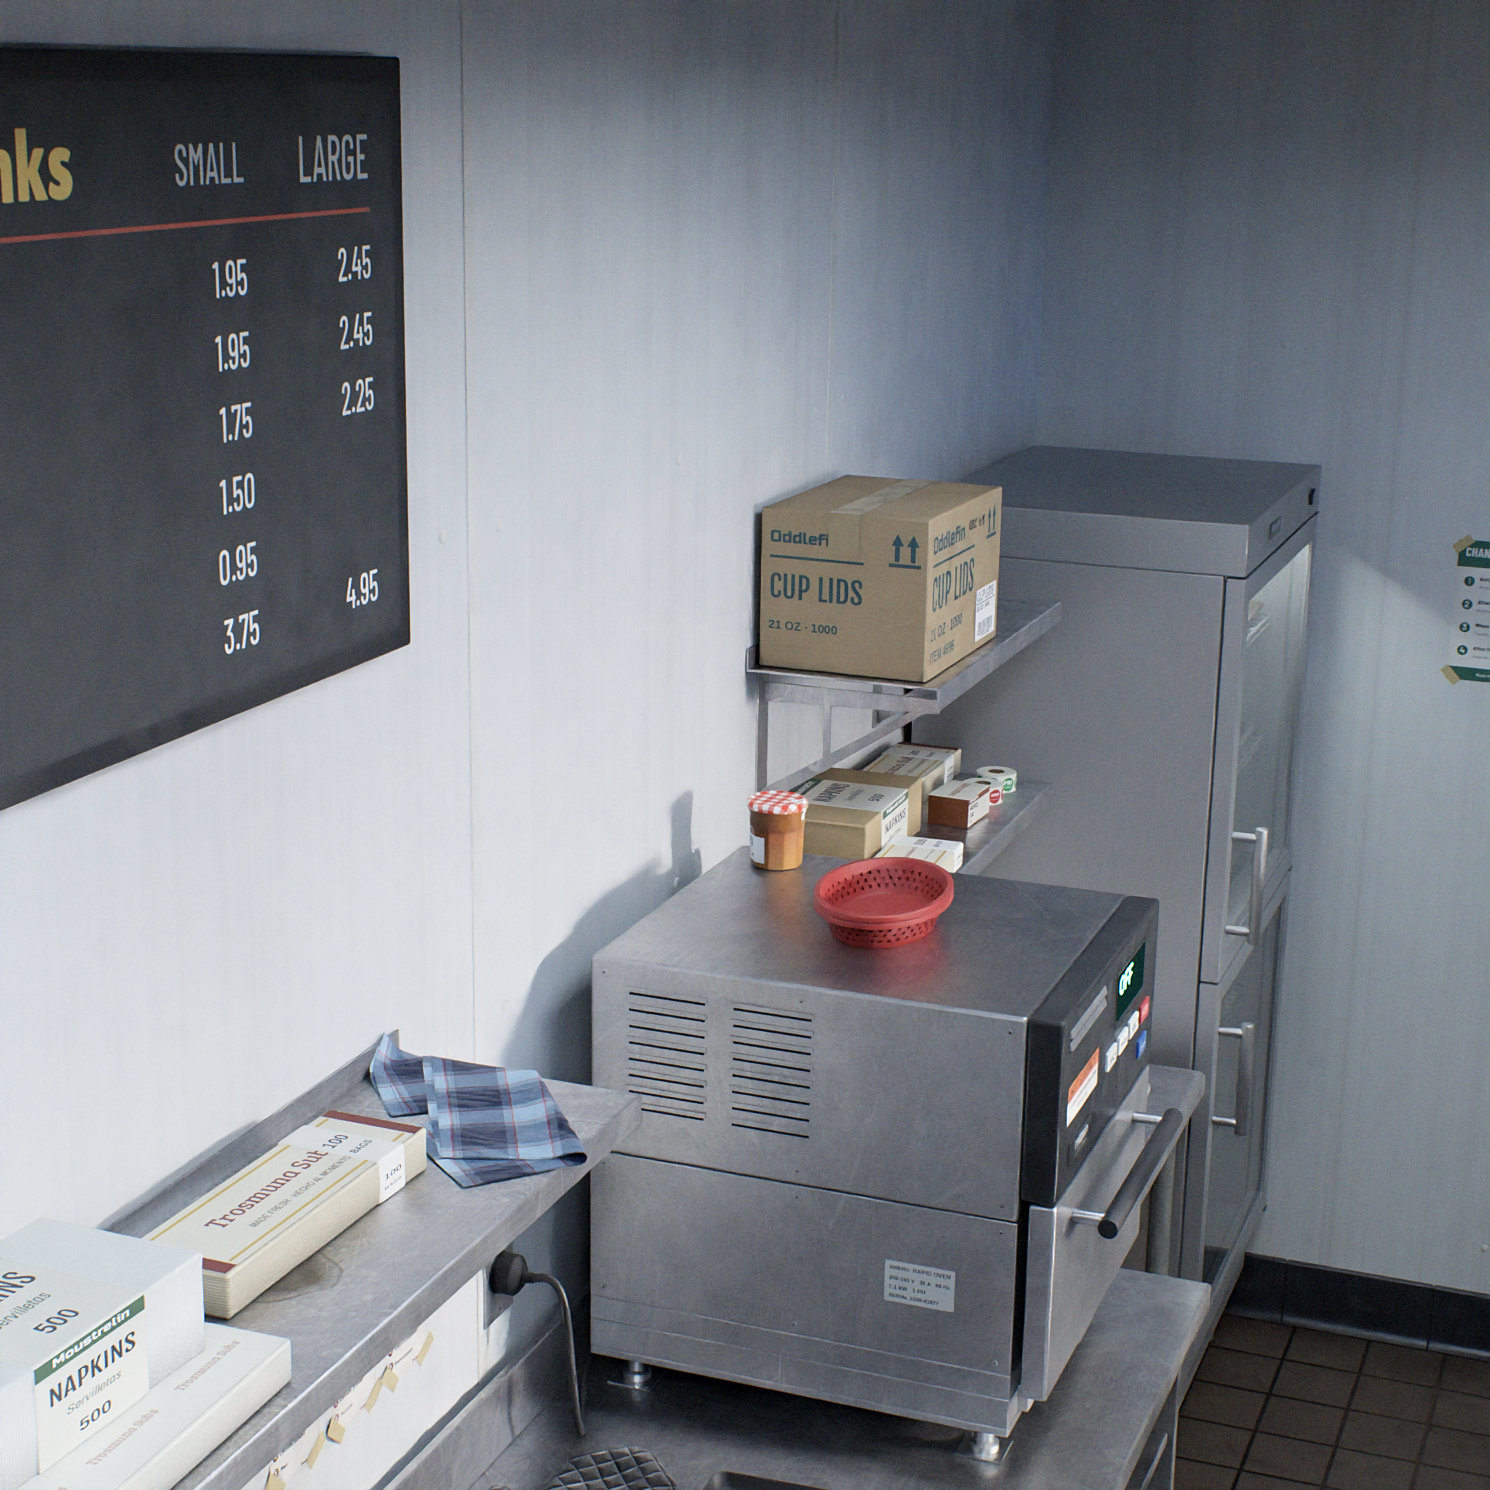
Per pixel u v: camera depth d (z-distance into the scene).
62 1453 1.950
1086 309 5.120
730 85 3.482
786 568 3.746
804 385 3.889
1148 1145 3.338
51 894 2.232
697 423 3.504
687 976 3.163
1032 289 5.066
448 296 2.793
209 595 2.358
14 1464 1.899
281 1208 2.375
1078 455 4.999
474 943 3.025
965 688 3.811
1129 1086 3.410
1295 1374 5.256
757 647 3.808
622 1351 3.333
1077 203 5.075
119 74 2.144
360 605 2.624
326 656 2.572
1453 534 4.970
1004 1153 3.067
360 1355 2.222
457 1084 2.778
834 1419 3.285
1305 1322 5.454
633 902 3.478
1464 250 4.837
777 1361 3.251
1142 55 4.962
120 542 2.218
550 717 3.161
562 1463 3.169
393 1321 2.274
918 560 3.667
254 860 2.543
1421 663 5.051
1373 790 5.146
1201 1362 5.306
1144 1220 4.621
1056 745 4.464
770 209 3.674
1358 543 5.039
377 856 2.781
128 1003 2.362
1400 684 5.076
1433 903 5.158
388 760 2.781
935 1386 3.178
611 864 3.392
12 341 2.049
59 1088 2.275
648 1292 3.295
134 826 2.339
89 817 2.272
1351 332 4.947
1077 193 5.070
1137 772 4.423
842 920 3.215
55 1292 2.022
